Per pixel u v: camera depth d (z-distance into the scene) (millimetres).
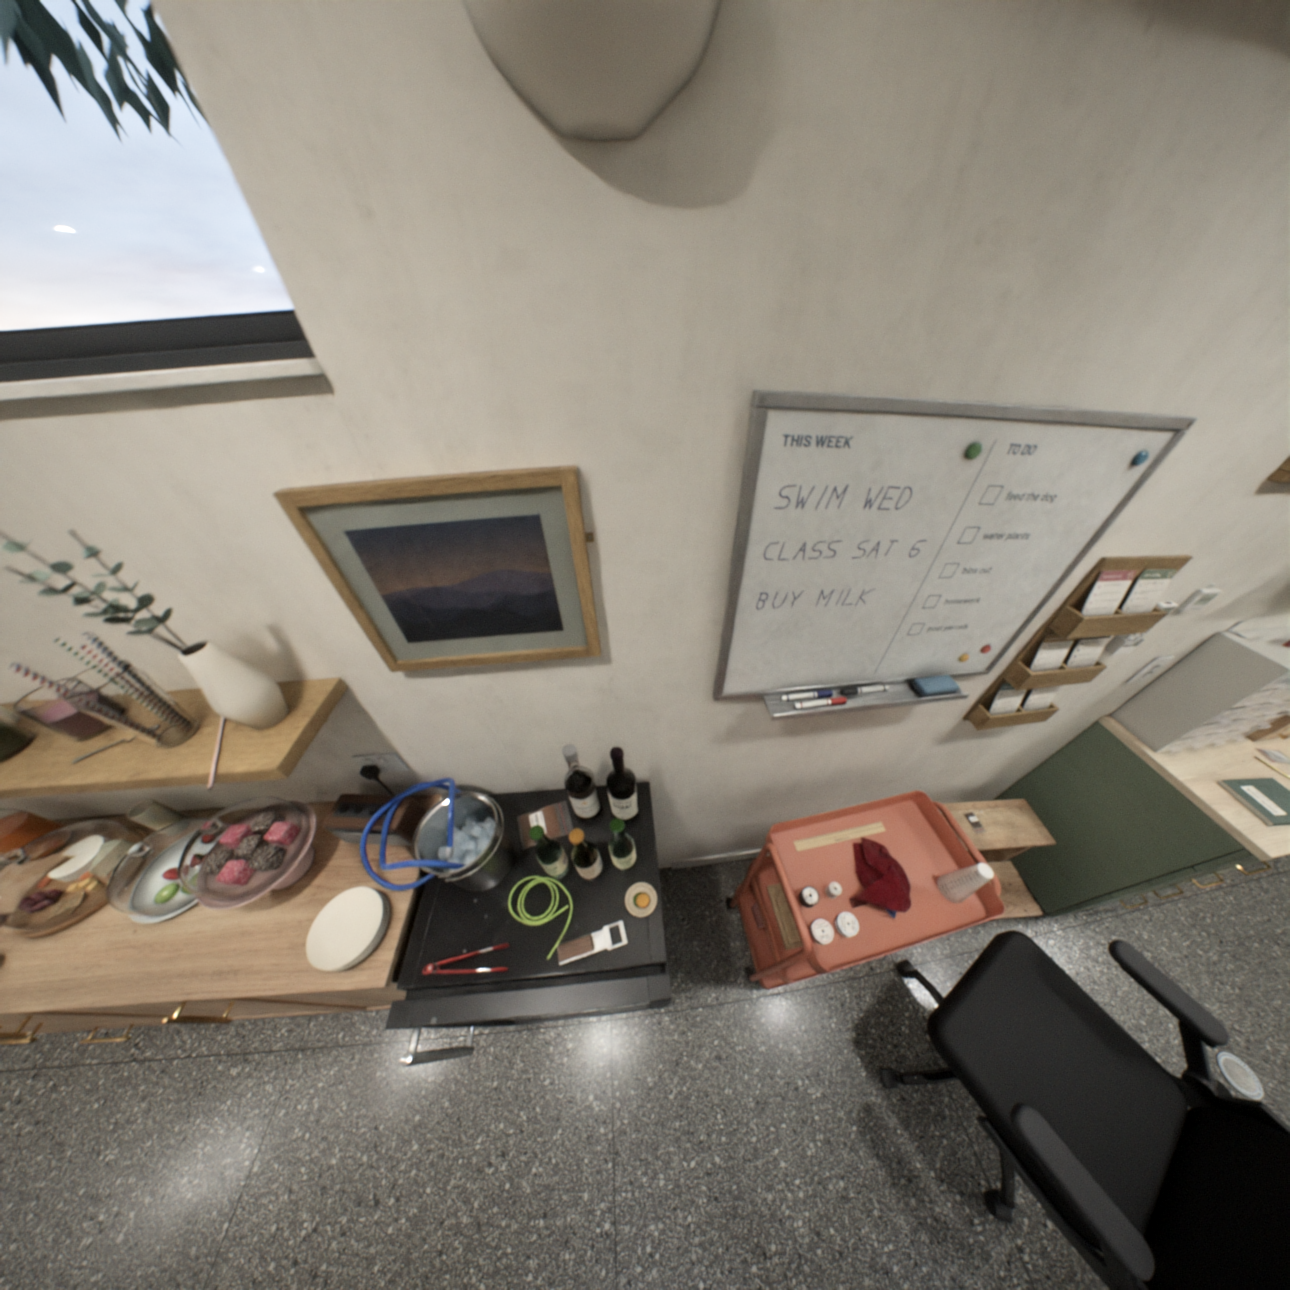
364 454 445
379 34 244
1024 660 907
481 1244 903
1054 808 1402
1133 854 1146
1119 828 1184
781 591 665
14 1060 1100
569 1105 1115
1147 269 392
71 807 896
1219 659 948
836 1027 1262
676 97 284
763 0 254
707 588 660
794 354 429
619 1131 1073
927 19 265
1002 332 428
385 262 331
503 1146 1041
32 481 403
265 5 228
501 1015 680
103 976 680
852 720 1015
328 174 287
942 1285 852
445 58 256
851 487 542
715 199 330
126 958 705
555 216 326
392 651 651
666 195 325
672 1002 1325
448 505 492
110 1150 977
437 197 307
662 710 881
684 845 1522
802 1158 1029
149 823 854
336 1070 1147
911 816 1122
